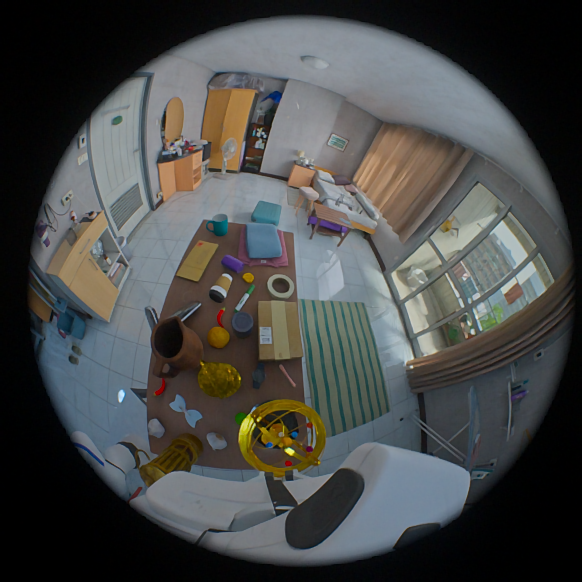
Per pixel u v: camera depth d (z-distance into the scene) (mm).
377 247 2535
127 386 582
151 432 188
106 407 351
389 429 1067
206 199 1957
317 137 2316
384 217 2178
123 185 761
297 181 2887
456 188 1051
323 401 1100
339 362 1337
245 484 60
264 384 453
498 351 552
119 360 640
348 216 2334
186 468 136
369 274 2196
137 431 246
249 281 623
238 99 1313
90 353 467
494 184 544
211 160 2307
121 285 899
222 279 539
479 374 667
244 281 630
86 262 399
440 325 1396
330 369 1276
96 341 559
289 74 957
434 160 1116
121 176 663
